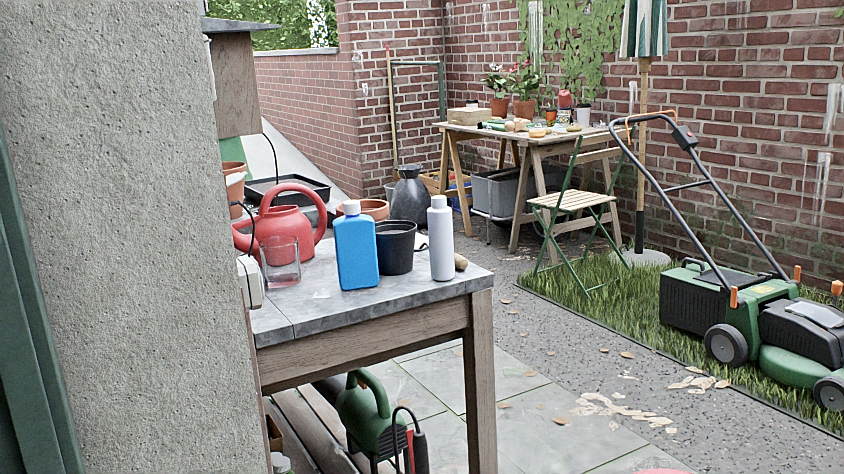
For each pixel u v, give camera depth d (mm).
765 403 2382
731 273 2835
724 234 3531
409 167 4915
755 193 3326
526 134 3892
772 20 3080
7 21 660
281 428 2045
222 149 2903
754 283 2726
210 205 794
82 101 706
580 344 2934
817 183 3043
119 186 742
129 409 803
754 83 3220
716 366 2586
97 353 771
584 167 4157
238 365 856
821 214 3054
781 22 3044
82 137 714
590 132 3826
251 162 6581
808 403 2306
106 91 715
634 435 2251
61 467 713
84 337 760
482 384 1427
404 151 5696
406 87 5571
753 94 3238
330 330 1239
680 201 3749
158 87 738
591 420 2354
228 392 858
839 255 3013
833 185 2978
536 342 2980
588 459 2141
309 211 1999
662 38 3433
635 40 3443
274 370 1203
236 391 863
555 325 3135
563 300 3326
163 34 729
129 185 747
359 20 5253
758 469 2042
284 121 7193
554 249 3827
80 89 703
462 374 2733
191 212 785
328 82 5829
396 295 1287
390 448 1695
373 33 5328
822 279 3105
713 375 2591
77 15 687
